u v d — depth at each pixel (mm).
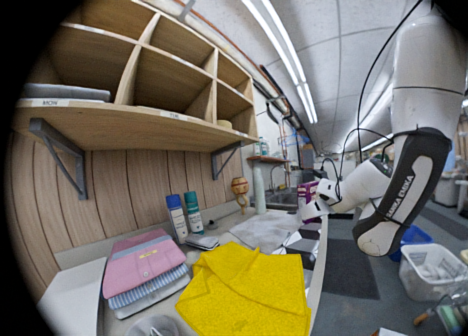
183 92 359
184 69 246
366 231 142
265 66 902
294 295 175
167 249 229
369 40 333
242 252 364
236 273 256
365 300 434
